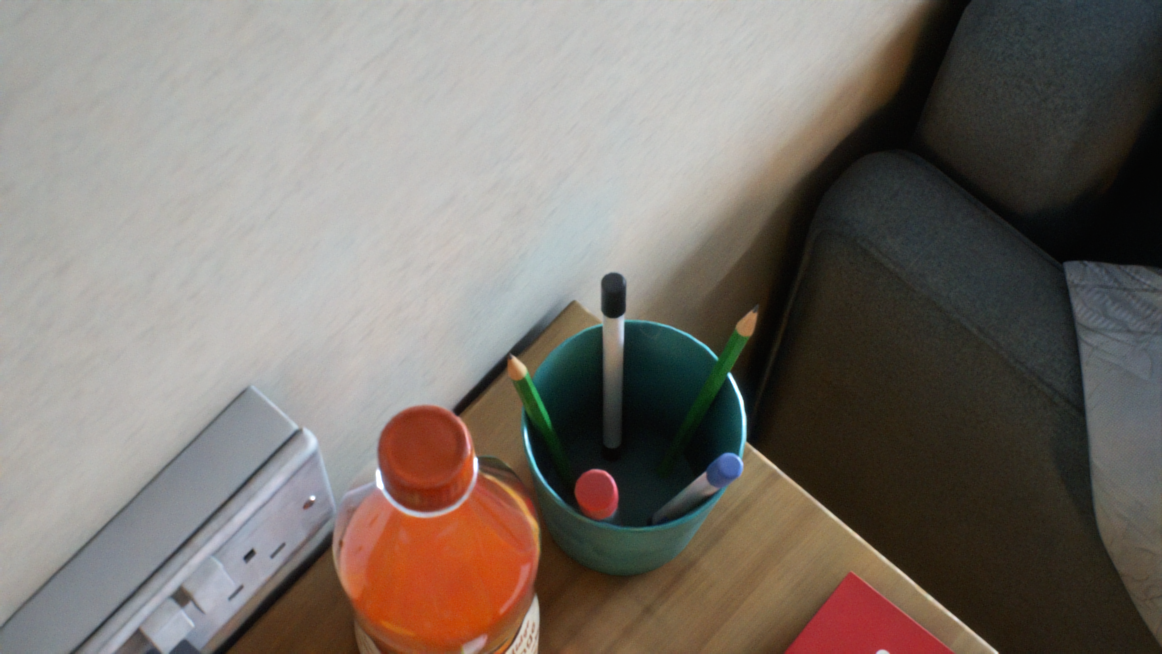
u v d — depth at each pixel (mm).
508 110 740
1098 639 1359
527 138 778
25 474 616
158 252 586
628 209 965
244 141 582
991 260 1204
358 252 715
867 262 1224
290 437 711
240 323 672
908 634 901
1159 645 1295
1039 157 1173
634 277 1066
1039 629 1425
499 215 814
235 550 713
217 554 700
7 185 493
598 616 914
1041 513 1277
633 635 911
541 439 861
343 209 677
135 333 611
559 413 901
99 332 590
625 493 932
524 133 771
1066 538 1276
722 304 1305
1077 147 1160
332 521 921
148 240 575
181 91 531
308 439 709
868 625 902
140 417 658
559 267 937
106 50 487
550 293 955
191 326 641
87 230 542
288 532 750
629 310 1108
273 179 615
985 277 1199
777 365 1451
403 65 636
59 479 640
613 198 931
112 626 682
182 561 691
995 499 1312
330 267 704
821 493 1553
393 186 699
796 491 938
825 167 1272
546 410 881
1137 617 1285
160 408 667
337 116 622
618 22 772
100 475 664
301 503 738
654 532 823
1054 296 1196
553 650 907
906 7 1150
